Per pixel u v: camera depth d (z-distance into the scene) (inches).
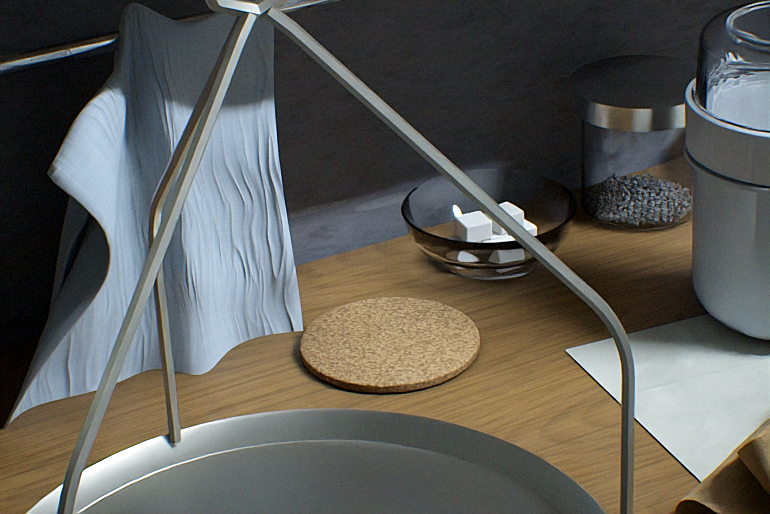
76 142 34.39
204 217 37.60
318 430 35.56
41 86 37.93
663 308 39.75
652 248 42.18
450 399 36.93
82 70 38.22
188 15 36.63
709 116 36.30
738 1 45.62
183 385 37.85
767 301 37.13
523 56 43.24
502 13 42.51
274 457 35.18
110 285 37.28
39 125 38.23
